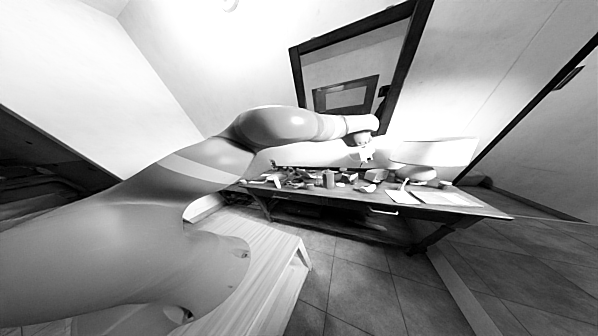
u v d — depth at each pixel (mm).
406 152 504
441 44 420
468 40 399
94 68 665
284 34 528
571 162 918
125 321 193
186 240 219
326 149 846
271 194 755
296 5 464
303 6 460
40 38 546
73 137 635
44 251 117
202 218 1269
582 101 904
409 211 484
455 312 510
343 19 451
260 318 431
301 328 501
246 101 795
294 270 625
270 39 553
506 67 410
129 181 181
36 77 547
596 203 809
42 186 1806
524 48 378
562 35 348
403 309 530
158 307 217
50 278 110
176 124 1003
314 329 496
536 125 1114
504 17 357
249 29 553
